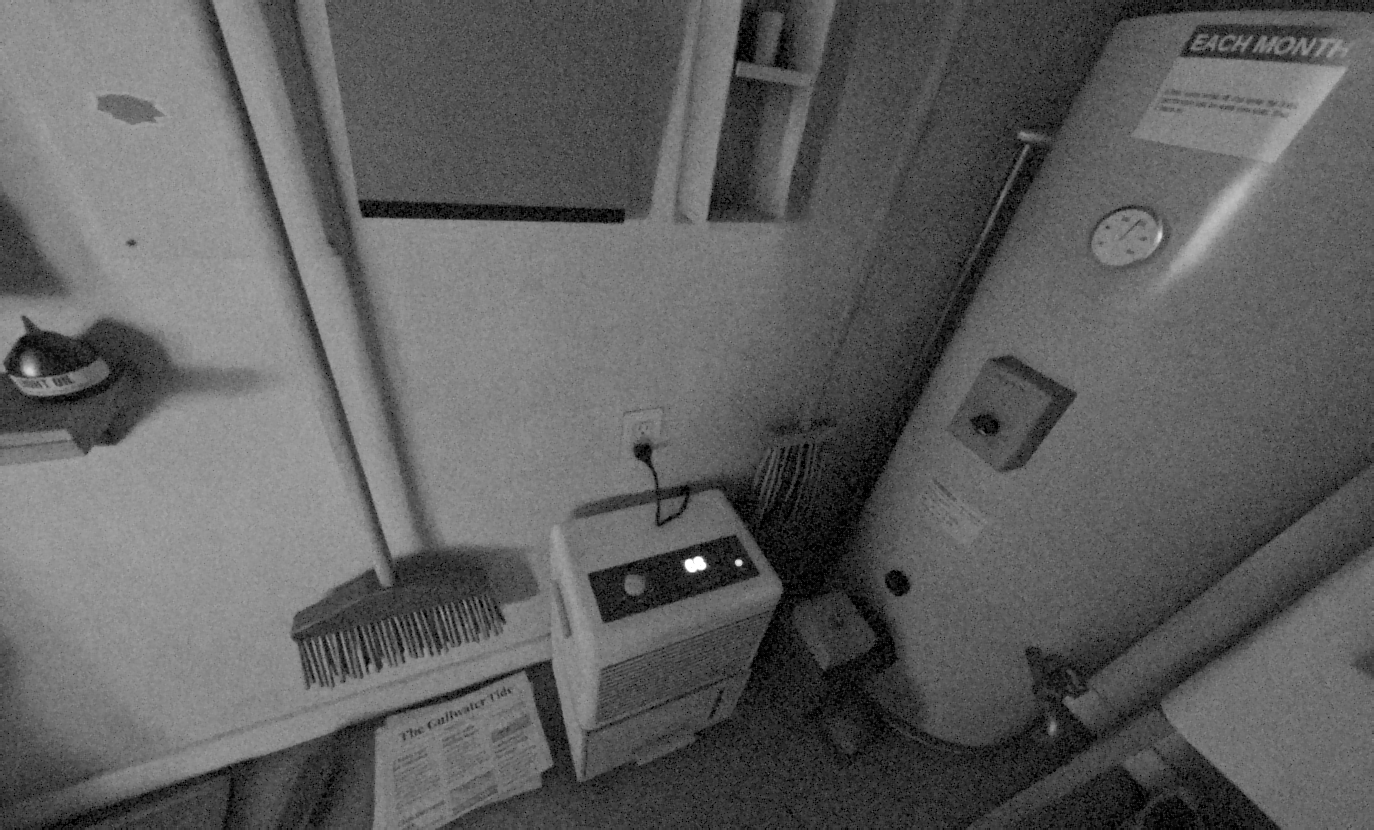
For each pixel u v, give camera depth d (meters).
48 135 0.382
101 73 0.371
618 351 0.712
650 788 0.953
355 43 0.376
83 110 0.378
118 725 0.754
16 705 0.664
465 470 0.729
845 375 0.956
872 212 0.746
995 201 0.763
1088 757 0.744
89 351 0.438
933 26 0.612
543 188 0.505
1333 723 0.512
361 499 0.611
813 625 0.892
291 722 0.887
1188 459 0.581
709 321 0.746
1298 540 0.837
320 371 0.503
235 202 0.444
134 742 0.787
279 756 0.912
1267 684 0.553
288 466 0.617
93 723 0.733
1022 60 0.693
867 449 1.154
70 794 0.777
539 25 0.408
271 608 0.738
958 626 0.859
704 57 0.505
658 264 0.655
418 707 1.008
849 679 0.888
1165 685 1.032
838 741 0.869
